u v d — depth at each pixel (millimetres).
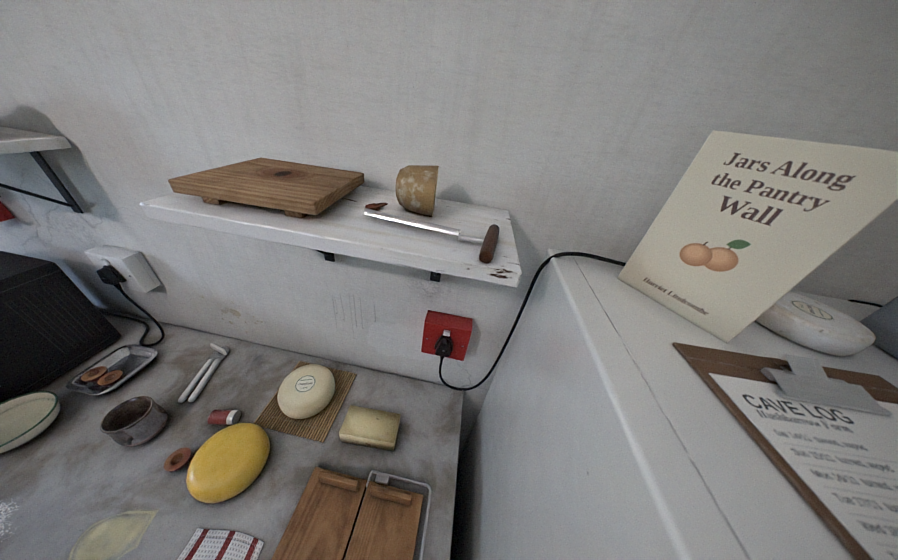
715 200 287
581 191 429
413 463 621
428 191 353
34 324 628
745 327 303
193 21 389
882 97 312
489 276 292
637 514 178
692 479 176
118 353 752
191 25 393
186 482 512
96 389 677
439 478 602
